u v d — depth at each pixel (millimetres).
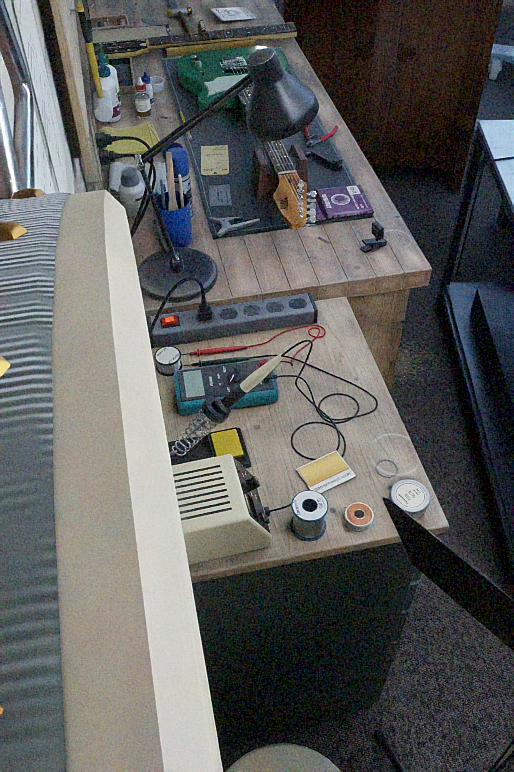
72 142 1241
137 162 1306
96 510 66
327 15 2835
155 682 57
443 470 2287
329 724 1780
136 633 59
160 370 1339
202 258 1541
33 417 74
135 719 55
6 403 75
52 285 93
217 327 1379
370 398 1296
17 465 69
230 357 1368
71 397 77
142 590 62
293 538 1107
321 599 1235
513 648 946
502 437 2185
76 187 1247
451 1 2736
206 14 2472
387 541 1114
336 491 1164
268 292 1494
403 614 1367
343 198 1684
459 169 3239
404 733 1765
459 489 2239
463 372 2392
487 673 1860
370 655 1480
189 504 1031
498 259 3001
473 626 1944
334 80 3020
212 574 1074
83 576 62
